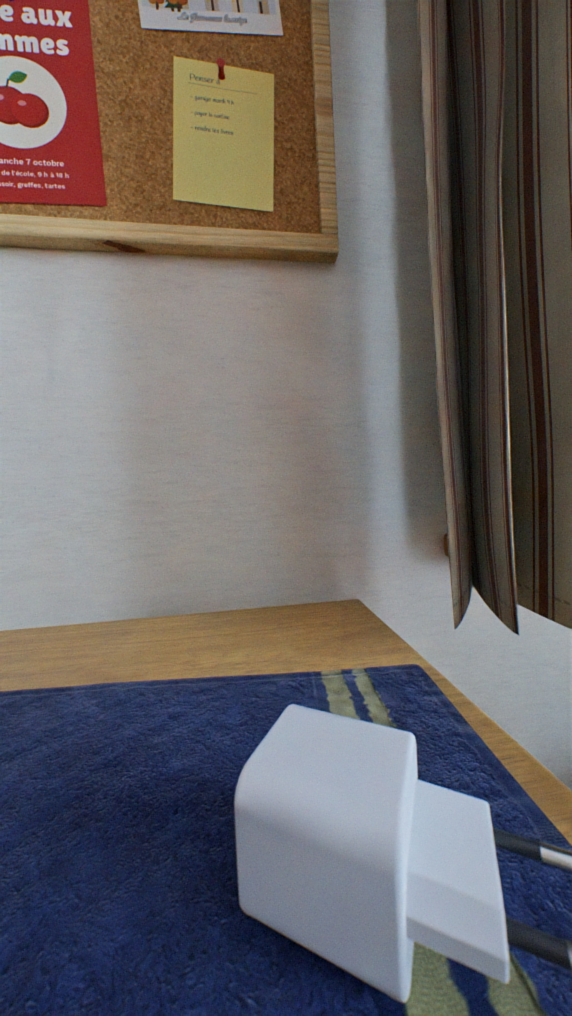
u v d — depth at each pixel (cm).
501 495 20.6
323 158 35.9
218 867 9.4
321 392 38.0
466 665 40.9
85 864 9.7
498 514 21.2
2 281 33.5
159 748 14.1
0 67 32.1
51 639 27.7
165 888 9.0
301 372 37.7
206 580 36.6
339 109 37.9
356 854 6.7
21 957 7.7
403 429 39.4
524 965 7.2
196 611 36.5
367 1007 6.7
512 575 20.2
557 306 20.6
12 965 7.6
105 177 33.6
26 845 10.3
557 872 8.9
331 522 38.4
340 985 7.0
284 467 37.6
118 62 33.6
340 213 38.1
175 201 34.5
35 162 32.6
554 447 21.4
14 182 32.3
